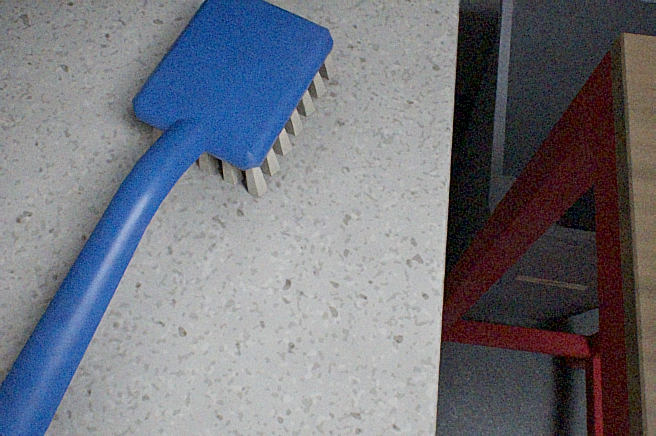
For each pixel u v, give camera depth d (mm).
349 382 256
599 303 358
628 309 318
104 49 308
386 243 277
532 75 1004
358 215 282
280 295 267
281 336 261
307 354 259
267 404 251
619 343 328
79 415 247
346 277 271
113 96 299
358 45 314
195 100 261
